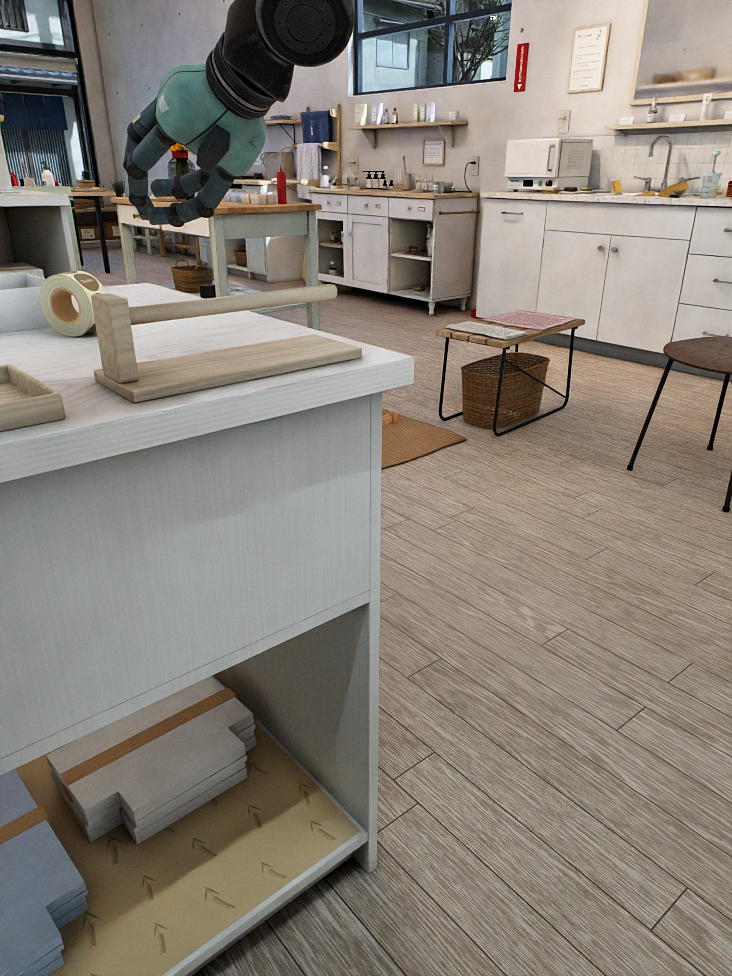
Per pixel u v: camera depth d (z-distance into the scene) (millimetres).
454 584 1894
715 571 1963
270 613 813
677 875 1130
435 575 1935
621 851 1167
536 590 1869
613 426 3043
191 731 1184
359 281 5690
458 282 5278
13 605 617
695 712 1460
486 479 2527
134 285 1229
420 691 1510
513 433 2961
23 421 568
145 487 661
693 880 1123
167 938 946
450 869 1134
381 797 1259
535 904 1083
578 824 1212
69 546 632
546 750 1362
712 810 1242
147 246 8565
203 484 700
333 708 1072
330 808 1130
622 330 3968
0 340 845
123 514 655
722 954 1022
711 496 2404
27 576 616
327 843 1073
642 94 4065
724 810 1243
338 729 1078
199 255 7752
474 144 5042
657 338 3826
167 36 7722
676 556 2036
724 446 2829
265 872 1030
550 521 2231
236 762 1158
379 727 1414
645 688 1524
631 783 1293
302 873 1029
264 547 776
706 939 1041
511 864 1143
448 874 1126
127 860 1049
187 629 745
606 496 2401
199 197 686
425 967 1000
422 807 1240
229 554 749
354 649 980
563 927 1052
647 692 1513
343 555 860
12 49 8515
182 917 971
